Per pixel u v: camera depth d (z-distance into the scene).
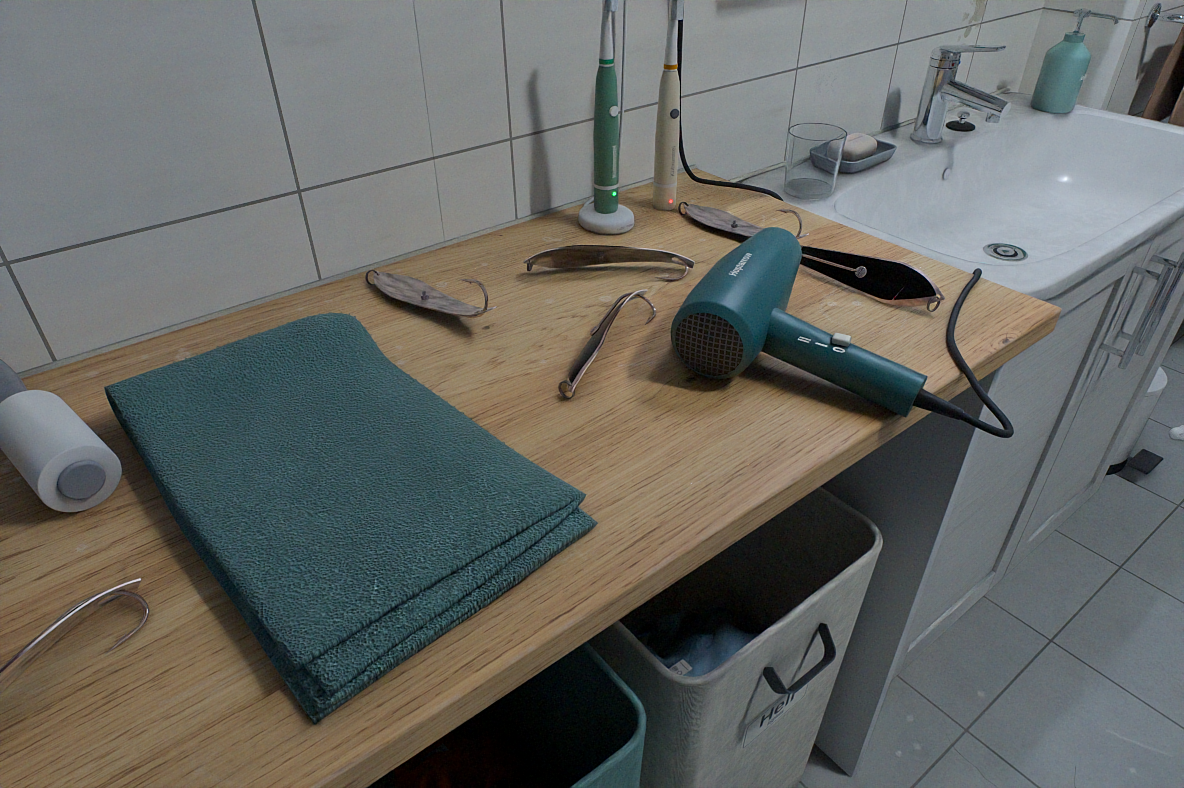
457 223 0.903
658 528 0.533
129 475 0.583
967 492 1.131
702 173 1.080
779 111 1.162
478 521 0.507
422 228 0.877
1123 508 1.810
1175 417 2.085
